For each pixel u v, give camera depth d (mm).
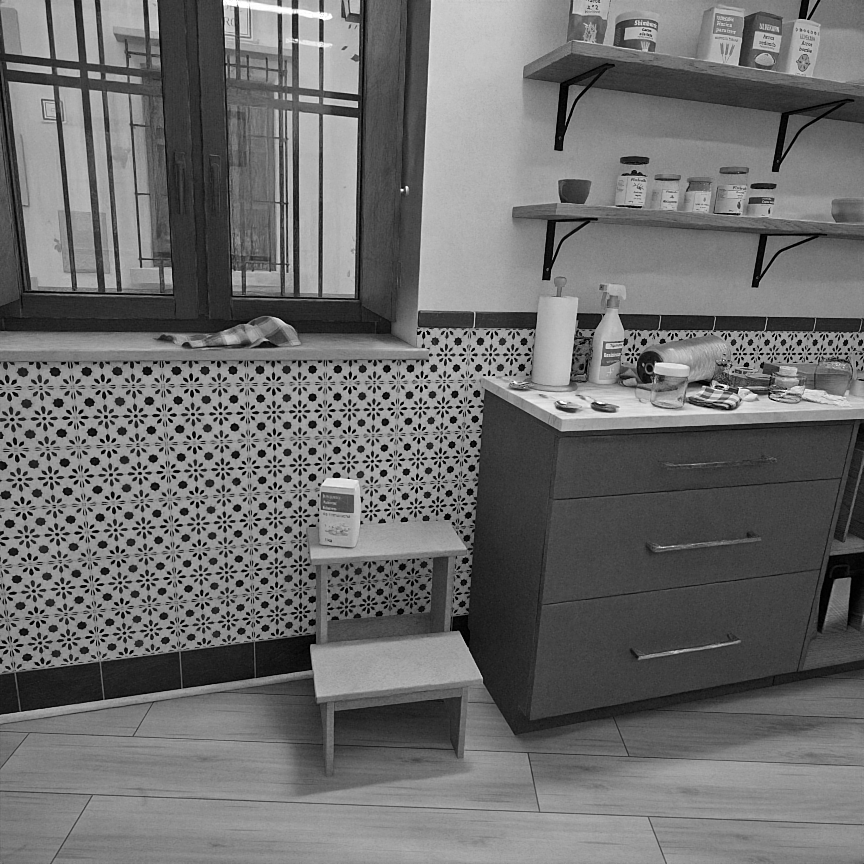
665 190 1740
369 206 1801
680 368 1537
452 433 1892
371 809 1509
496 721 1810
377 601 1968
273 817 1476
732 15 1665
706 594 1734
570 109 1746
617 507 1570
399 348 1765
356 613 1958
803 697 1972
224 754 1649
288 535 1827
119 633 1760
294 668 1944
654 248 1932
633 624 1686
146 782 1553
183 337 1677
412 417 1842
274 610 1876
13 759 1602
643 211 1613
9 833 1406
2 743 1649
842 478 1767
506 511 1755
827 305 2179
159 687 1834
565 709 1696
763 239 2029
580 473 1512
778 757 1728
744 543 1725
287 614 1892
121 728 1718
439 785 1586
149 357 1573
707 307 2042
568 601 1608
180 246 1781
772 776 1663
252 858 1376
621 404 1597
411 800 1539
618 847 1443
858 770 1697
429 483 1913
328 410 1765
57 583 1677
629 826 1497
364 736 1731
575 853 1423
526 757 1686
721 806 1564
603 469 1528
